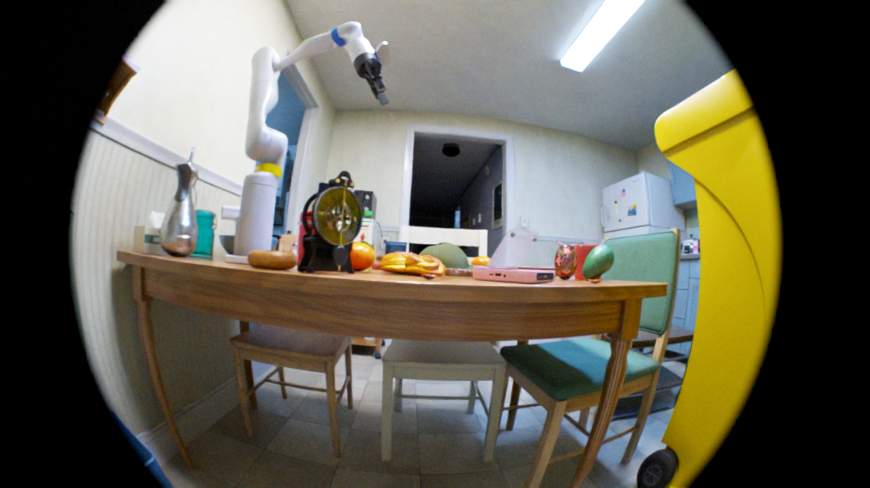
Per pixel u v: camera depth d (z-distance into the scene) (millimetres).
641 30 964
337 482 694
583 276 642
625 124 2278
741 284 339
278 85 2068
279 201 3192
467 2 1214
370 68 627
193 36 514
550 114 2468
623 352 506
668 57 1062
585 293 445
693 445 314
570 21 1183
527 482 602
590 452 498
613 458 707
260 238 594
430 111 2693
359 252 632
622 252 952
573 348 926
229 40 760
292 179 2110
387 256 661
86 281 248
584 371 676
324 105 2270
